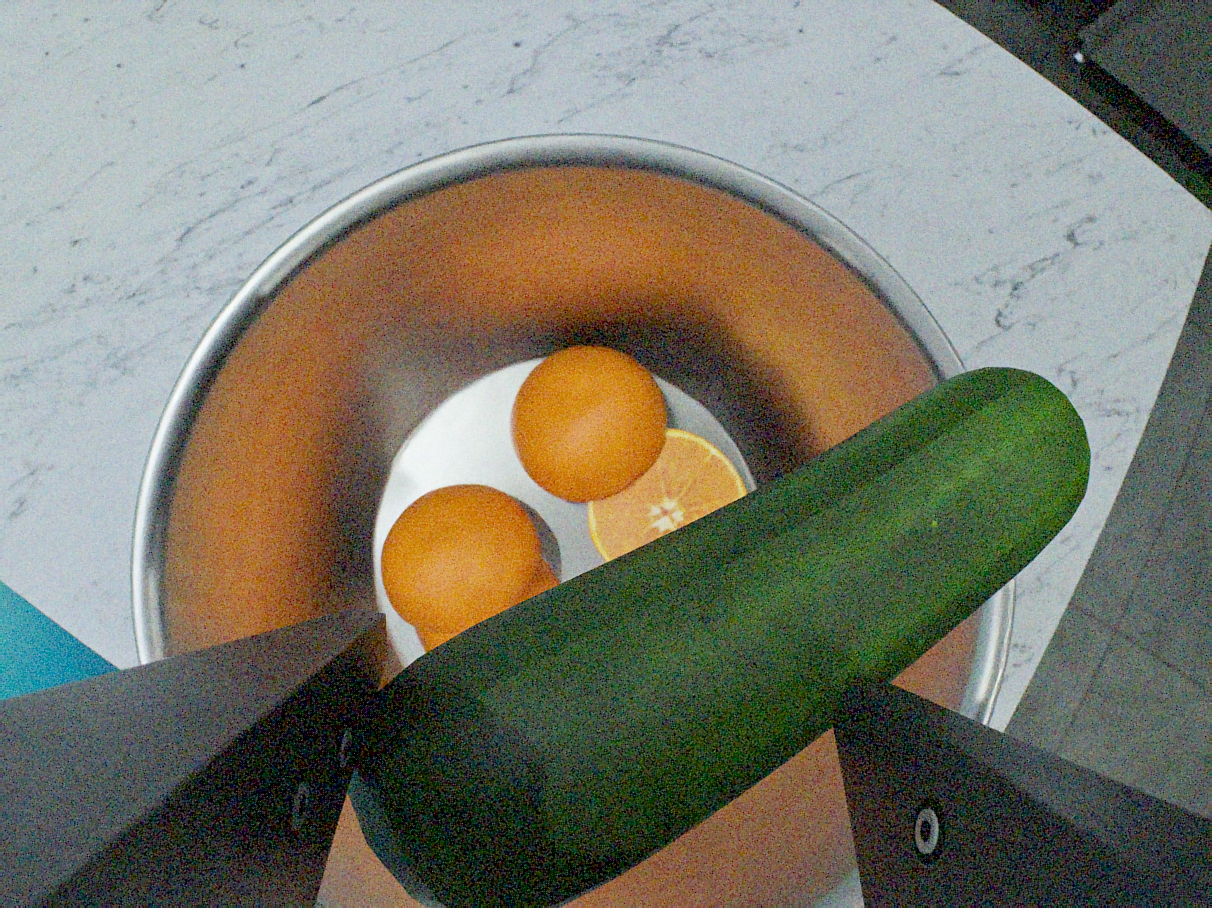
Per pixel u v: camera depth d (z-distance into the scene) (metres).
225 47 0.377
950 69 0.415
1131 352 0.419
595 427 0.332
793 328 0.310
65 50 0.368
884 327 0.277
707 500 0.355
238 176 0.375
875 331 0.281
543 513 0.382
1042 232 0.416
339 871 0.257
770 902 0.268
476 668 0.111
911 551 0.129
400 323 0.311
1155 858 0.057
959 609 0.134
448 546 0.322
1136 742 1.310
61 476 0.359
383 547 0.337
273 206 0.376
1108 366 0.416
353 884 0.256
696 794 0.113
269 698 0.070
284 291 0.252
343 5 0.384
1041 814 0.070
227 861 0.058
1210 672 1.332
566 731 0.106
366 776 0.104
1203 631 1.334
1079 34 1.247
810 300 0.293
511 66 0.391
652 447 0.346
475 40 0.390
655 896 0.287
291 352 0.273
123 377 0.365
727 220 0.278
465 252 0.293
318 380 0.296
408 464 0.376
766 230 0.275
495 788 0.101
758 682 0.117
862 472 0.136
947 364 0.268
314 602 0.325
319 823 0.090
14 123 0.363
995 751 0.087
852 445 0.145
